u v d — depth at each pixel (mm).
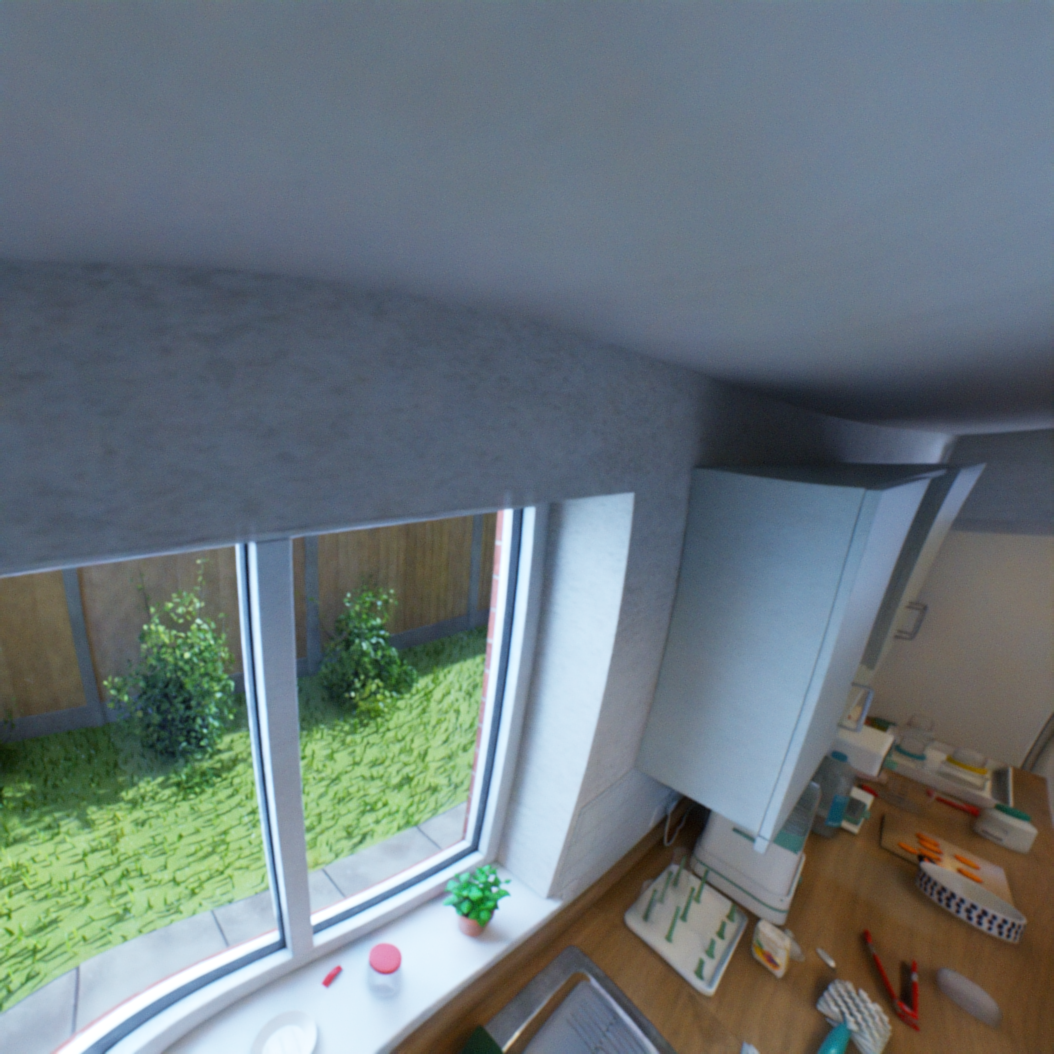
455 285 434
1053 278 361
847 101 160
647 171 188
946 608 1800
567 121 159
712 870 1196
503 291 443
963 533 1749
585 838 1022
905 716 1925
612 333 591
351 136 179
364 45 128
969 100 173
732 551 844
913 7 138
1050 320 478
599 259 316
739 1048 908
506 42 127
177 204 240
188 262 350
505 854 1123
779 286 319
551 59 133
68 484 352
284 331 417
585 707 904
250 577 661
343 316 442
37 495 340
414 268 385
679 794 1411
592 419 673
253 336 404
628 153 176
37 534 346
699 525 899
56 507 350
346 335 449
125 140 172
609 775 996
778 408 1199
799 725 755
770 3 127
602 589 853
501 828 1115
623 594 823
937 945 1138
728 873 1163
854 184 203
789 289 324
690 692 941
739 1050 906
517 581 961
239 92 147
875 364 611
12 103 153
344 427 469
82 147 174
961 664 1801
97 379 346
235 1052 719
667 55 134
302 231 299
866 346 504
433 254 345
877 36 142
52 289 311
